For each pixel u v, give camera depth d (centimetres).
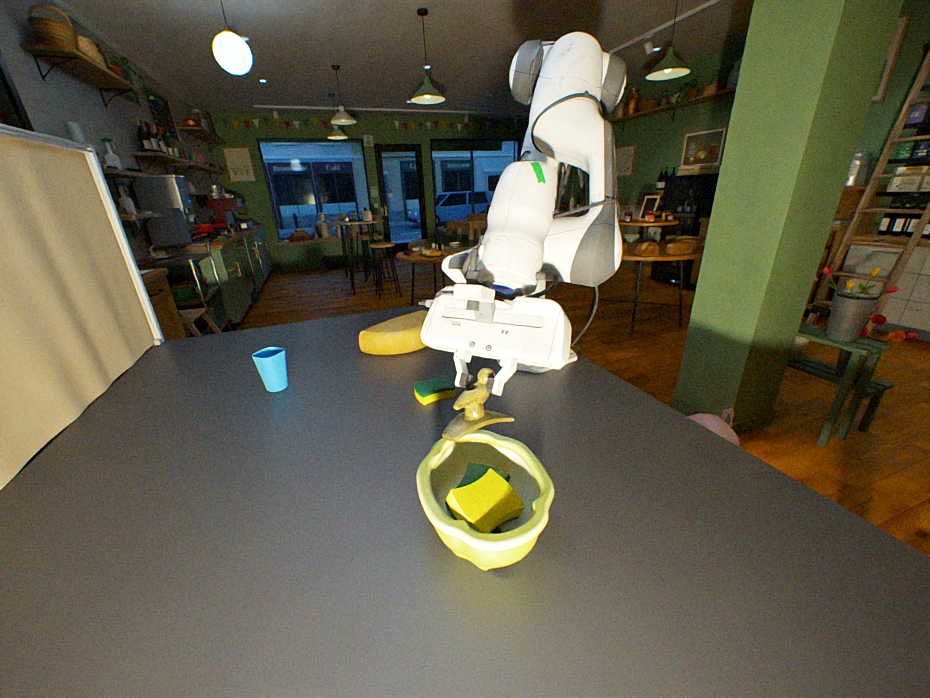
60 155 97.6
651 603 42.7
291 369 105.5
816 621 40.3
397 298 510.0
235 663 38.9
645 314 405.5
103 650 40.5
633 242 386.2
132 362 113.2
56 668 39.1
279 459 69.1
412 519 55.1
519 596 44.1
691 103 488.2
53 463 70.7
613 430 73.2
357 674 37.5
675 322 378.6
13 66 227.5
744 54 165.9
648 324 376.3
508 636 40.2
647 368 286.6
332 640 40.5
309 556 50.1
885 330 334.8
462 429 45.1
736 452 65.9
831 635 39.0
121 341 109.5
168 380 102.1
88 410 88.7
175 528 55.4
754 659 37.4
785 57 152.4
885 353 294.2
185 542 53.0
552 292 506.6
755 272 176.6
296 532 53.8
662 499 56.7
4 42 223.7
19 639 41.9
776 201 163.8
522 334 44.6
